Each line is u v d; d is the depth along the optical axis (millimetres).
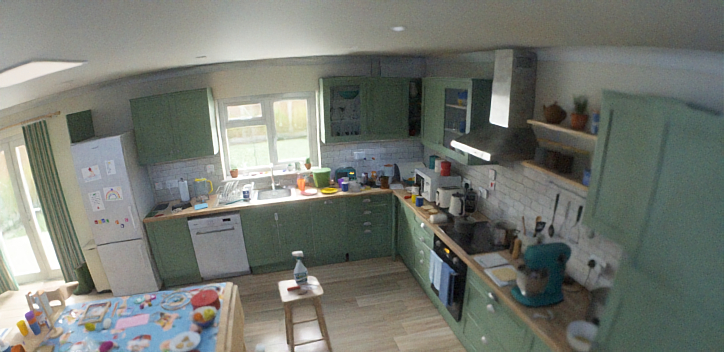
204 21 1234
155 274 3750
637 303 1319
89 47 1193
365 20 1569
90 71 2003
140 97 3147
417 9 1302
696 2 630
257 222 3941
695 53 1238
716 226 956
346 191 4186
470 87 2810
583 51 1950
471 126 2938
